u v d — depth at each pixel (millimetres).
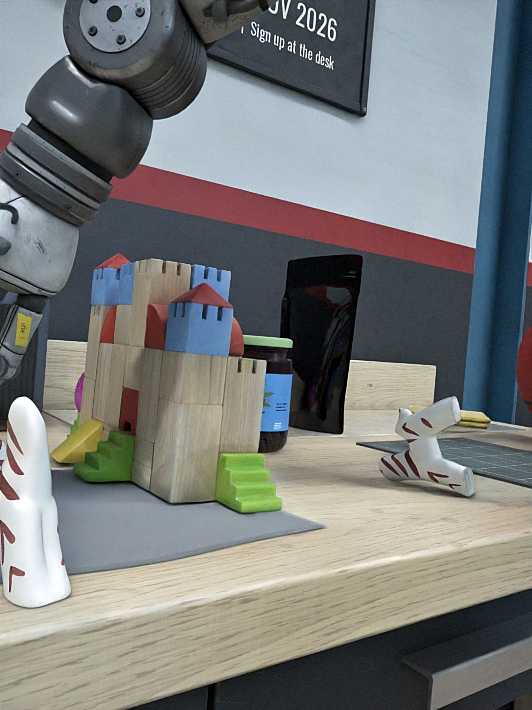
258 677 376
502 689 532
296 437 792
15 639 237
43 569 264
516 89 1607
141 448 471
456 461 695
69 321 900
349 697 423
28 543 262
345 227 1200
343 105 1160
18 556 261
